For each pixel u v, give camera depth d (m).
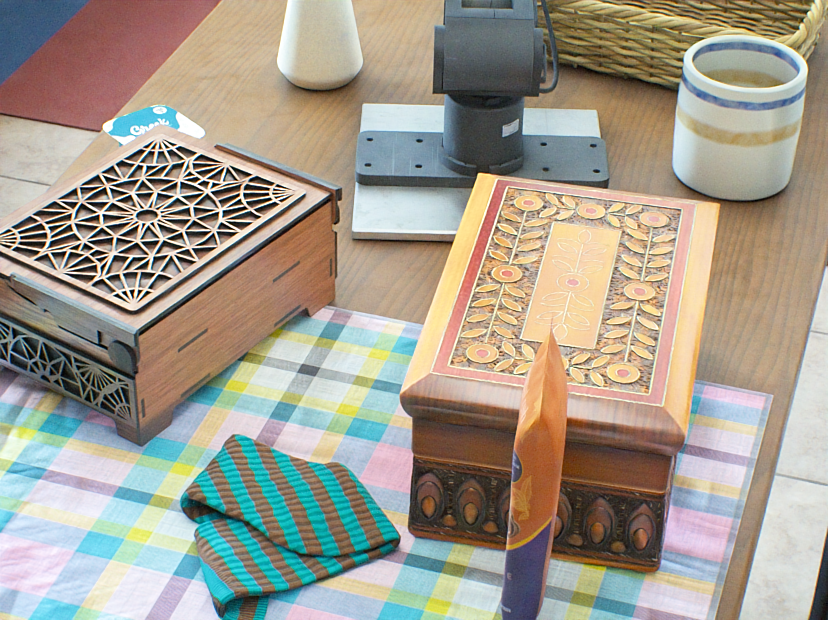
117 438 1.224
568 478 1.100
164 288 1.199
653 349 1.113
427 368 1.093
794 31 1.717
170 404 1.227
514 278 1.171
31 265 1.218
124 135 1.444
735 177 1.467
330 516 1.148
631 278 1.174
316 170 1.510
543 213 1.234
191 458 1.209
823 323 2.739
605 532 1.118
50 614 1.090
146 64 3.341
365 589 1.113
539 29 1.410
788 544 2.344
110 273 1.217
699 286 1.174
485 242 1.204
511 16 1.397
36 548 1.136
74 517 1.160
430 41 1.700
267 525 1.136
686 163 1.487
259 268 1.260
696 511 1.177
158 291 1.196
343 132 1.561
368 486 1.190
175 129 1.372
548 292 1.159
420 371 1.093
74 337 1.202
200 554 1.120
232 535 1.131
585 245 1.203
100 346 1.191
